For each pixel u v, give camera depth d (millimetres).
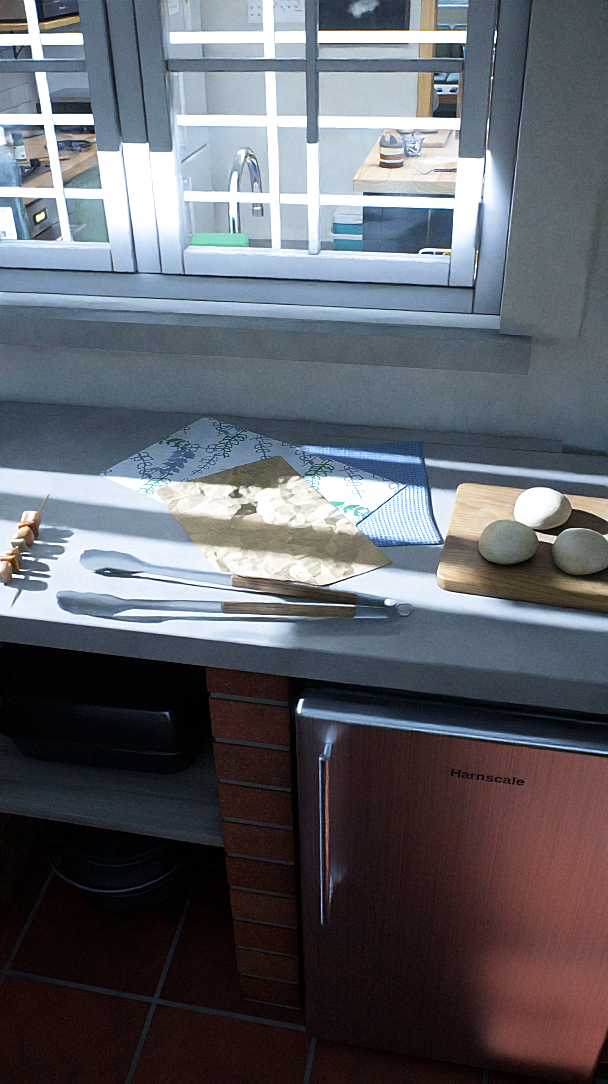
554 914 1224
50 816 1464
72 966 1704
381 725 1087
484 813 1137
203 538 1280
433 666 1060
